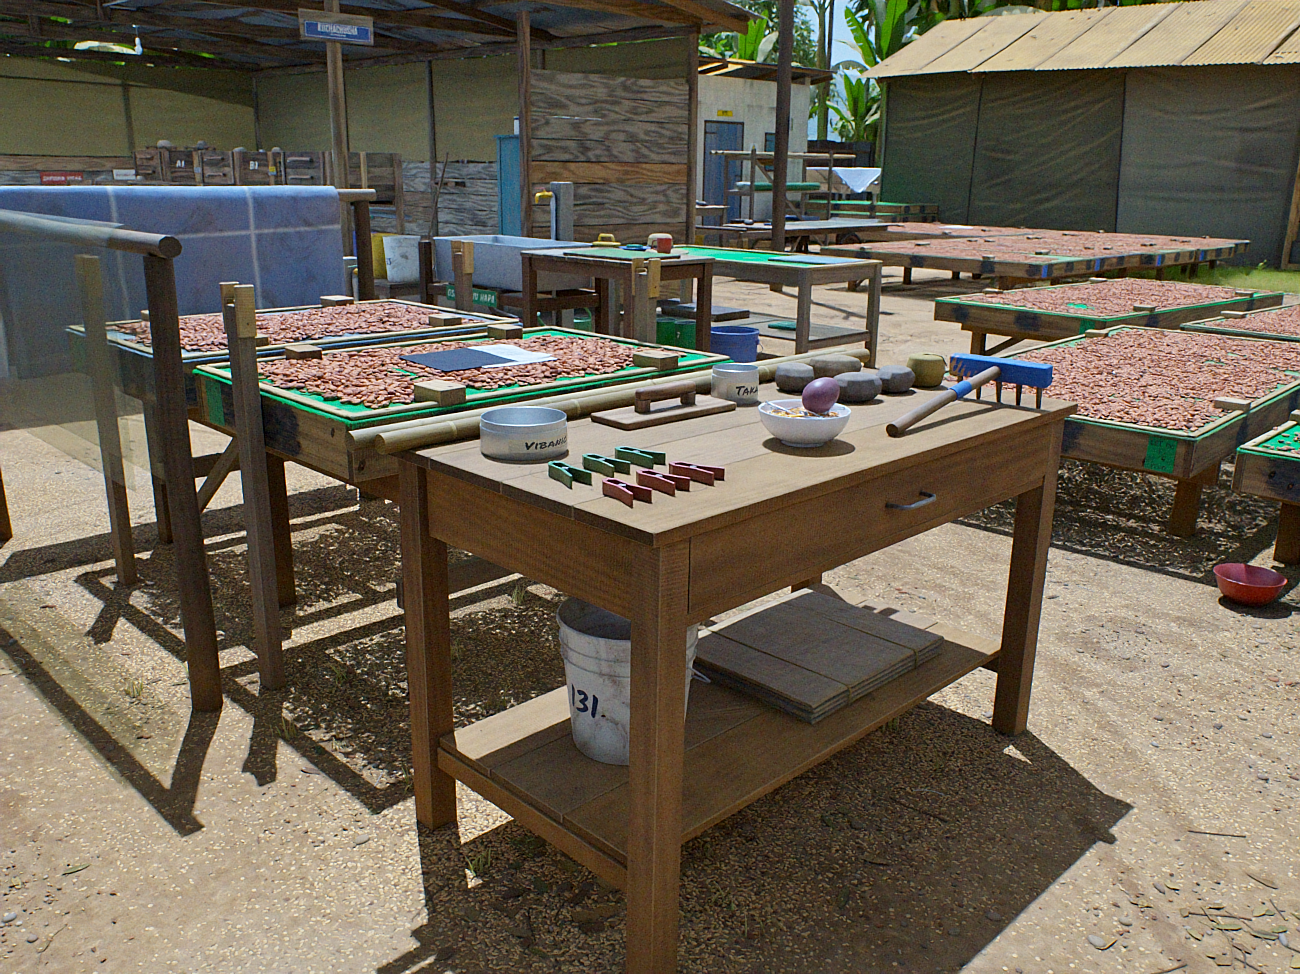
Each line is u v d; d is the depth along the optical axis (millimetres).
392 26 12197
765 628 2493
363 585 3371
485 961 1788
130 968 1760
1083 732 2551
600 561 1643
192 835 2110
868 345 7184
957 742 2498
